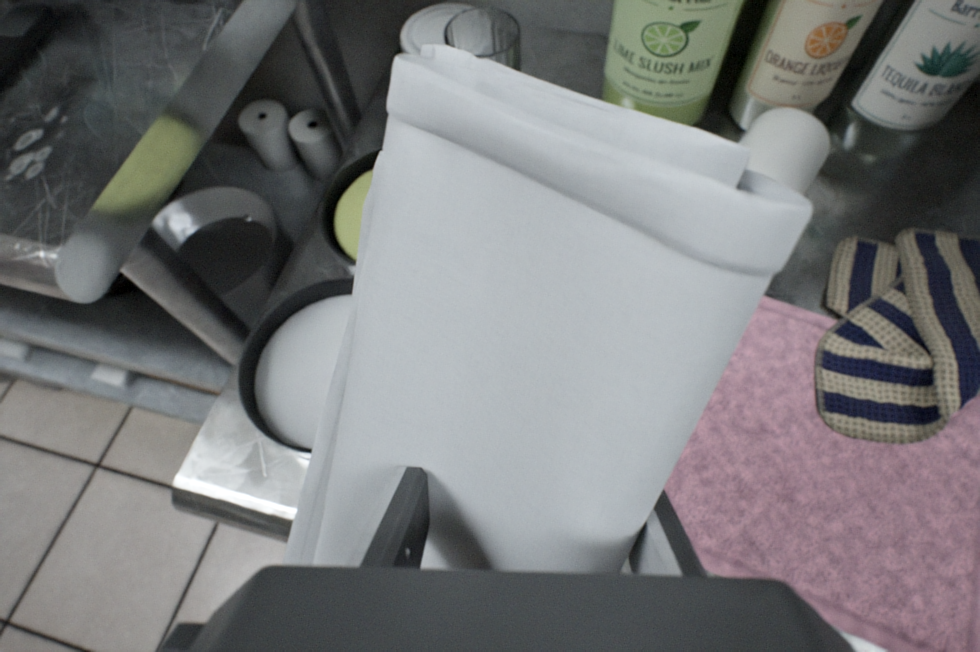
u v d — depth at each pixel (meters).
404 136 0.134
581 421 0.121
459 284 0.139
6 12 0.465
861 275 0.467
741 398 0.424
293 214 0.838
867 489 0.390
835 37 0.441
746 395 0.425
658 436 0.115
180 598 1.088
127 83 0.417
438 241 0.138
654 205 0.099
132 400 1.063
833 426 0.408
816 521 0.382
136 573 1.112
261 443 0.431
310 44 0.630
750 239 0.094
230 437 0.434
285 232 0.741
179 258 0.487
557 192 0.115
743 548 0.377
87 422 1.262
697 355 0.106
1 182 0.378
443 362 0.149
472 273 0.136
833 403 0.416
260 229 0.765
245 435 0.435
